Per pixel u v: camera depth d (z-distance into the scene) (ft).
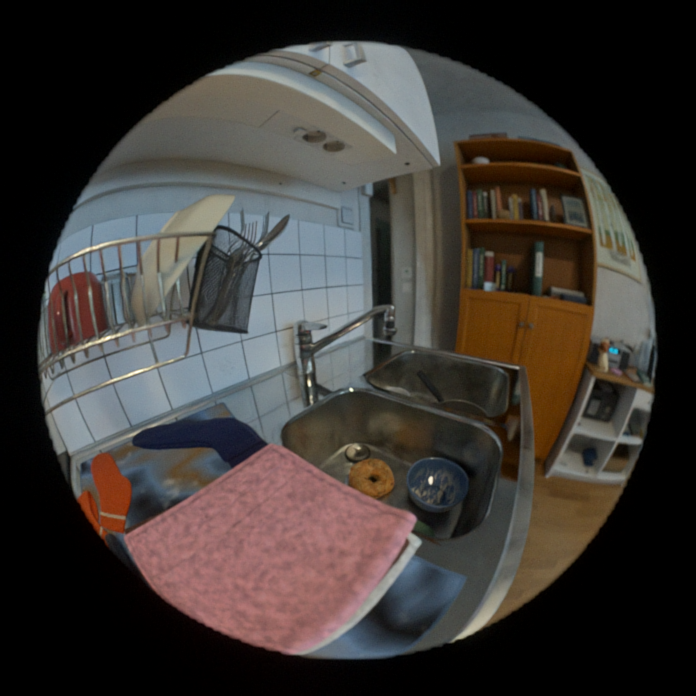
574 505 2.057
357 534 0.511
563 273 2.976
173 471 0.756
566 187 2.182
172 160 0.783
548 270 3.182
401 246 5.228
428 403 1.315
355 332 2.709
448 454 1.220
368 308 2.840
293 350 1.998
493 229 3.516
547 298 2.763
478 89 1.695
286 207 1.634
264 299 1.663
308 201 1.754
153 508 0.538
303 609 0.283
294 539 0.491
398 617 0.287
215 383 1.450
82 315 0.415
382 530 0.515
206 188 1.091
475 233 3.950
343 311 2.457
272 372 1.841
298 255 1.829
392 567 0.435
